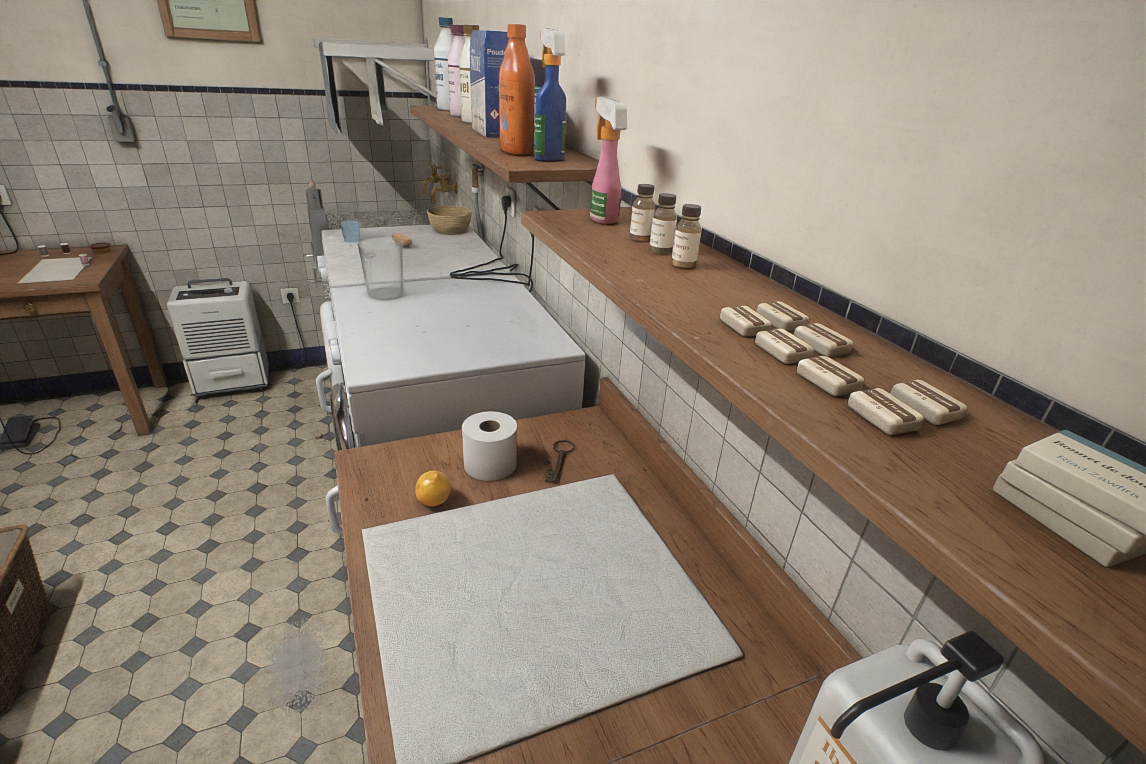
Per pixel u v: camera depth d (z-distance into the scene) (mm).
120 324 2980
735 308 720
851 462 486
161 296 2990
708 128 961
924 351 661
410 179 3177
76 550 2152
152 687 1728
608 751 765
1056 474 417
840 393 574
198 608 1969
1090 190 500
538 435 1369
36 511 2307
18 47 2378
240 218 2959
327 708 1704
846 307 752
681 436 1177
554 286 1715
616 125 994
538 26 1549
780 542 942
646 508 1173
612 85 1232
